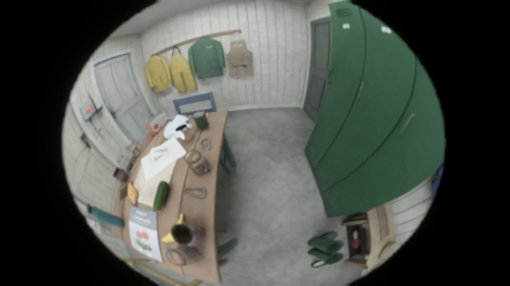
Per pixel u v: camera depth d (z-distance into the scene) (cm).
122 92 86.4
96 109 40.3
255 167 127.0
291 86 190.5
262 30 101.8
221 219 84.2
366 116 40.0
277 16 74.8
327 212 73.5
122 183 35.4
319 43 92.9
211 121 71.8
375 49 14.0
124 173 35.8
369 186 37.5
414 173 11.2
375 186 33.3
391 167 25.3
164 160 48.4
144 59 98.4
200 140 58.7
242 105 219.7
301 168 121.6
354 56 30.0
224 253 34.8
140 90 125.2
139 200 30.5
